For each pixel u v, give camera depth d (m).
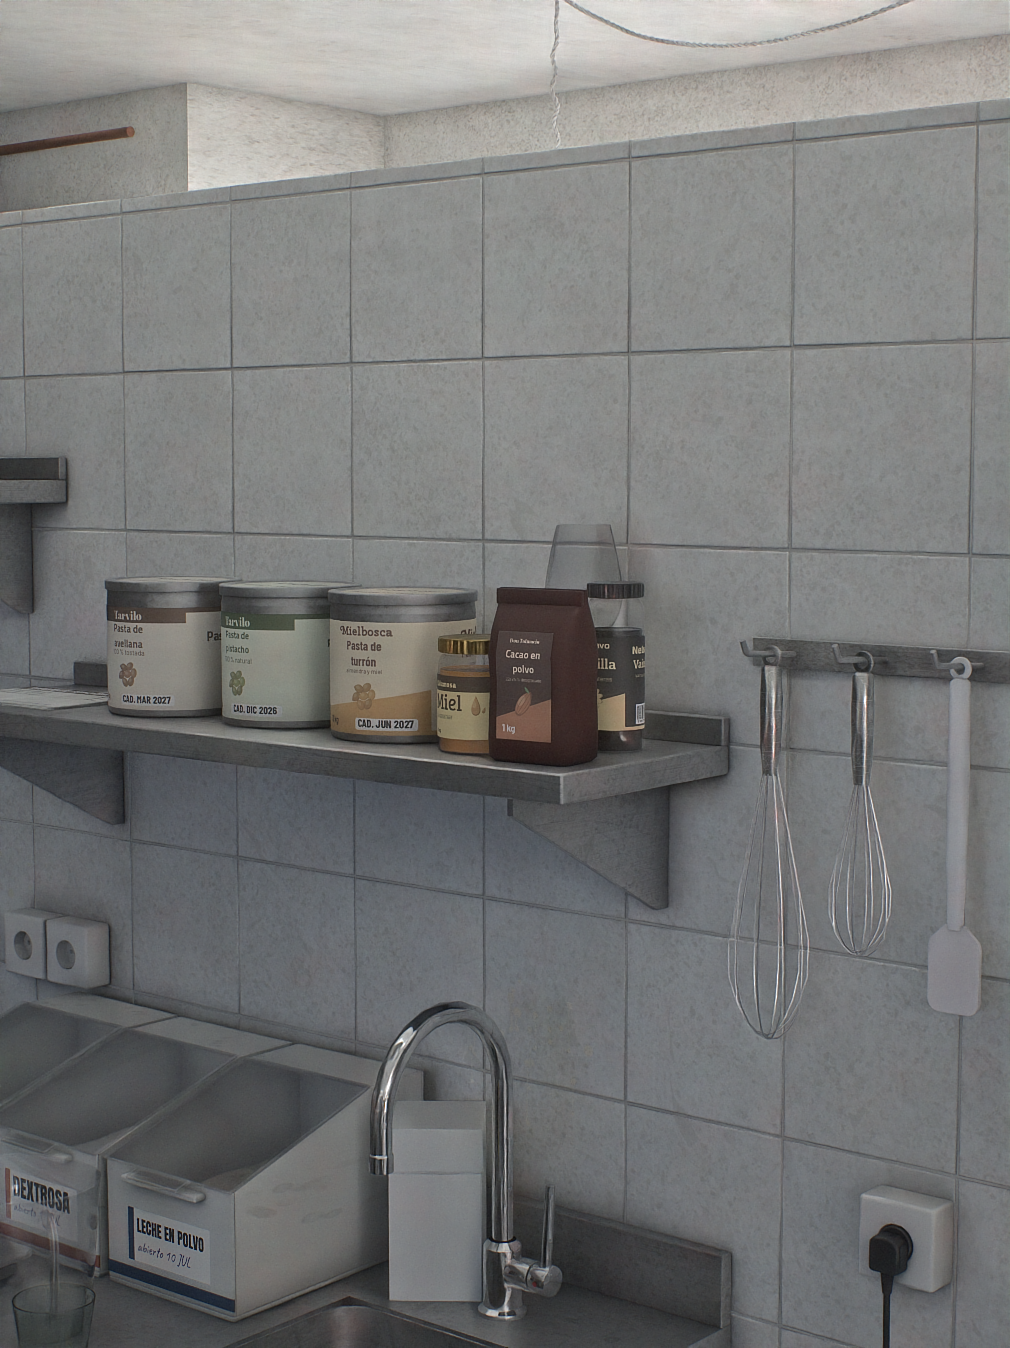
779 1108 2.327
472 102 4.915
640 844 2.350
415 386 2.575
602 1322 2.390
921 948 2.206
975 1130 2.182
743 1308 2.375
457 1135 2.432
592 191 2.393
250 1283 2.403
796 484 2.258
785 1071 2.319
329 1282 2.501
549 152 2.426
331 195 2.637
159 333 2.846
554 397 2.447
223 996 2.861
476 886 2.572
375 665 2.338
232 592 2.480
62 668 3.018
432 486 2.570
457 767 2.200
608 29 4.082
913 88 4.243
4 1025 2.905
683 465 2.345
